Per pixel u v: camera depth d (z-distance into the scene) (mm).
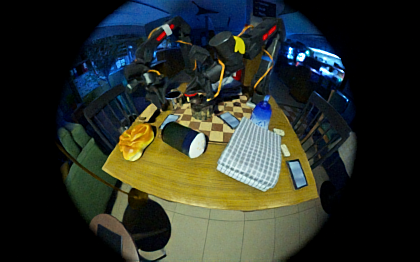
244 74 1449
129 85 274
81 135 443
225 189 228
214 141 336
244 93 594
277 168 186
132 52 3057
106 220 240
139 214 652
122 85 590
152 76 335
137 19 2056
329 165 751
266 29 193
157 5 1522
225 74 259
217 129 374
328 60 1914
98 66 507
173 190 226
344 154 346
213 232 592
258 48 216
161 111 465
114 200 690
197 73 292
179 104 457
